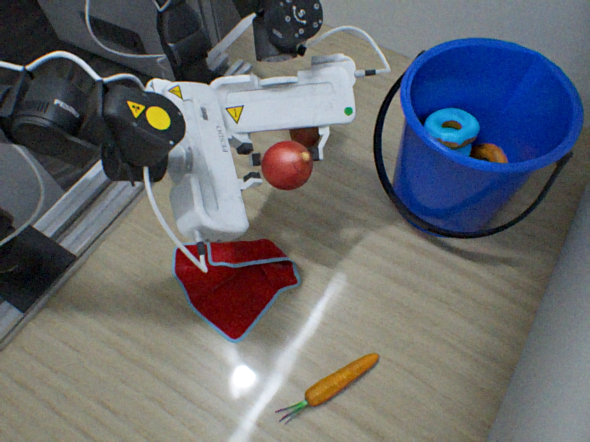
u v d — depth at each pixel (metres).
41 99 0.412
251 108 0.597
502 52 0.747
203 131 0.537
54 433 0.718
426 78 0.772
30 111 0.405
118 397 0.742
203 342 0.783
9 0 2.491
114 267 0.854
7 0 2.491
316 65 0.594
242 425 0.718
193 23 0.863
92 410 0.734
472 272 0.834
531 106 0.771
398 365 0.757
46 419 0.728
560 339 0.632
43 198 0.585
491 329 0.783
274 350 0.774
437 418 0.717
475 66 0.781
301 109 0.594
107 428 0.720
